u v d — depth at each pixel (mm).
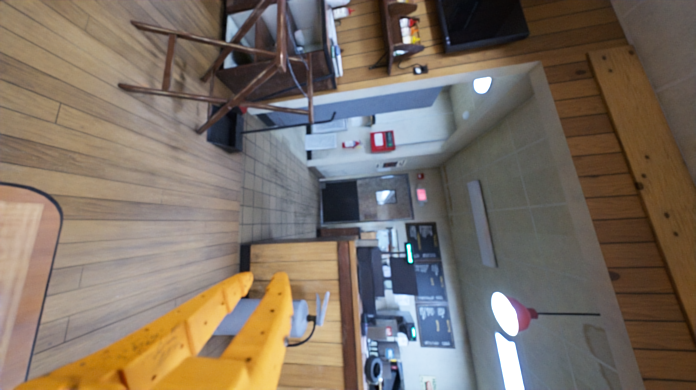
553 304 1872
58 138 696
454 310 3761
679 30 1171
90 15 810
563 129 1353
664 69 1240
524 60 1490
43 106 668
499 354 2775
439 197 4200
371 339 1575
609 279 1161
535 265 2036
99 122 809
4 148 588
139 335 71
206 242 1291
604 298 1194
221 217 1443
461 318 3718
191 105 1265
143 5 1022
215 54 1527
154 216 988
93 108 794
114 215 832
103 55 841
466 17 1526
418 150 3479
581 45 1440
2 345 163
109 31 869
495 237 2642
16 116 614
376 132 3581
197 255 1215
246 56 1747
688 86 1157
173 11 1194
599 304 1223
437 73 1589
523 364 2326
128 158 899
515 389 2400
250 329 71
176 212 1104
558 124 1380
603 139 1301
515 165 2191
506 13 1476
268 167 2229
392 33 1501
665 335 1071
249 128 1911
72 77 743
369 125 3729
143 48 1004
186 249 1145
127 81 921
